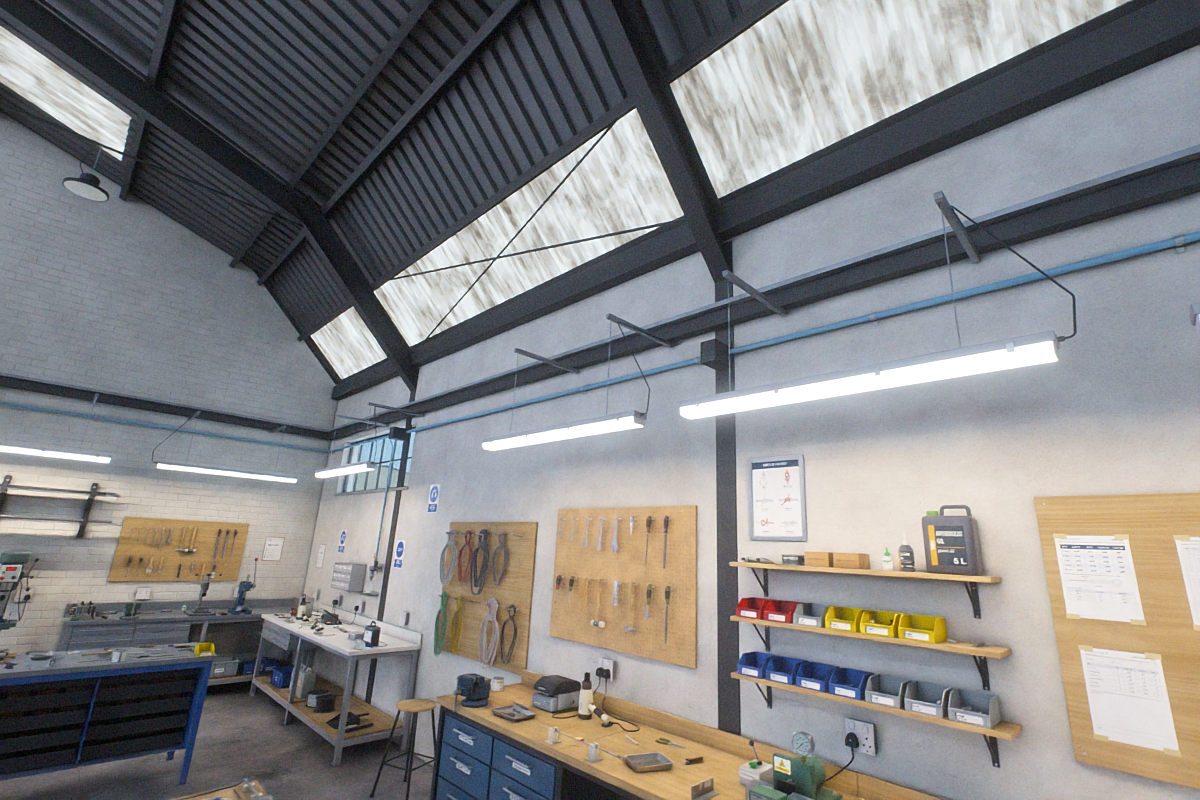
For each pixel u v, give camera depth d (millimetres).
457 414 5727
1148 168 2091
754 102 3309
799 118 3225
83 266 6604
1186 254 2051
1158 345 2050
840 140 3124
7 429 5953
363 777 4392
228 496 7286
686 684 3134
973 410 2428
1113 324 2155
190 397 7157
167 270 7192
